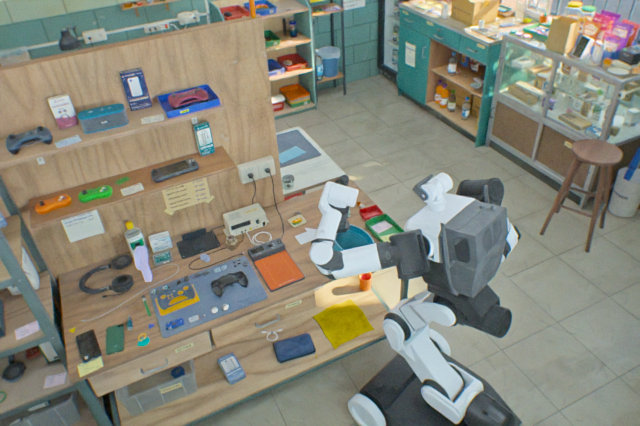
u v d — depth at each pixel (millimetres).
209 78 2177
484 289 1895
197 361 2635
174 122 1998
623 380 2599
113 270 2360
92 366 1943
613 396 2533
